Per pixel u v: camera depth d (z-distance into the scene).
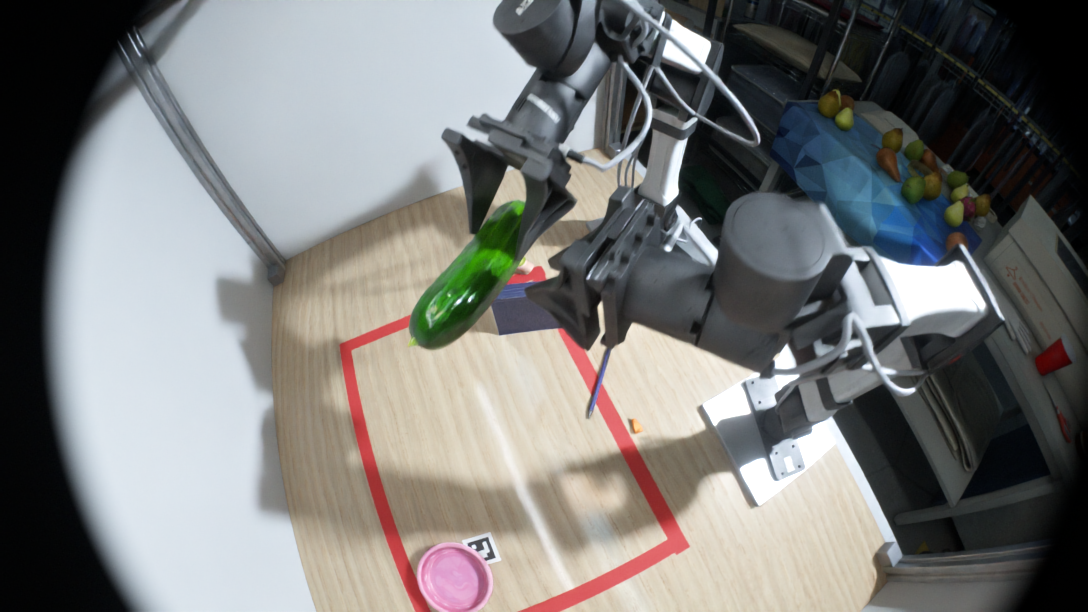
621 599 0.481
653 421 0.637
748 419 0.621
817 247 0.152
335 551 0.489
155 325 0.325
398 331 0.716
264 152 0.572
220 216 0.564
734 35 1.402
